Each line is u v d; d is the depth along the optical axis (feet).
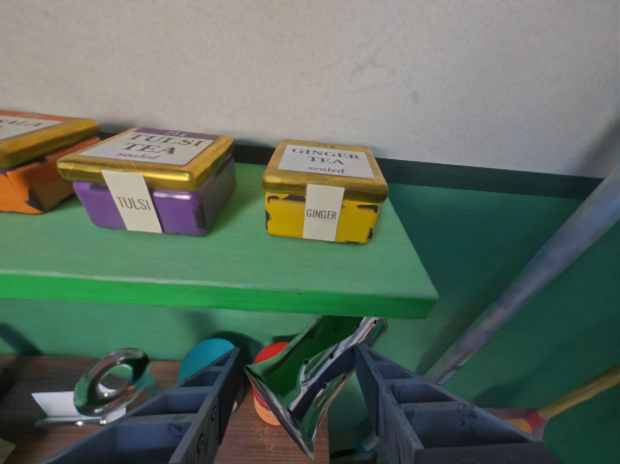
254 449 1.058
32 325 1.127
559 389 1.566
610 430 1.930
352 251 0.401
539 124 0.607
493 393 1.603
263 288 0.327
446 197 0.730
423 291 0.345
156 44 0.512
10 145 0.343
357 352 0.418
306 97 0.571
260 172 0.617
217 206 0.418
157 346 1.240
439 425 0.270
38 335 1.177
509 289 0.680
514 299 0.670
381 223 0.478
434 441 0.270
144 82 0.552
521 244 0.840
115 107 0.583
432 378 1.018
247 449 1.056
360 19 0.488
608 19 0.489
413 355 1.300
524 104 0.581
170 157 0.350
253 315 1.083
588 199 0.513
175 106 0.582
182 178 0.322
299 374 0.384
